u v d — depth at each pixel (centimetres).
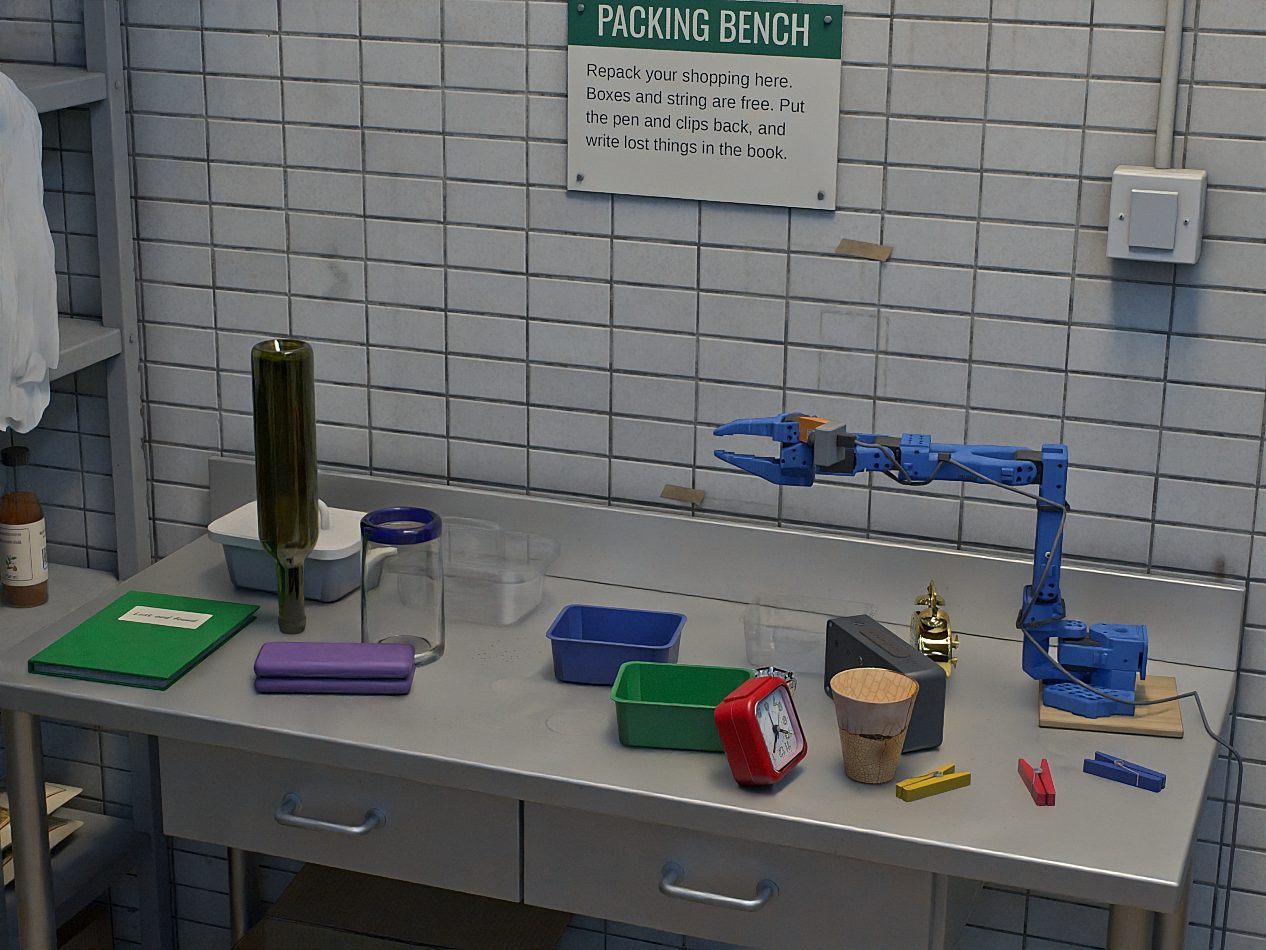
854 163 226.3
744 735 194.1
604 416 244.2
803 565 237.4
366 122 244.3
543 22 233.8
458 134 240.9
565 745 204.9
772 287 233.1
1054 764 202.1
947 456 207.4
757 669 219.3
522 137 238.3
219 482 260.7
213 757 214.3
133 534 266.2
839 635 213.1
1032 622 211.1
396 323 250.1
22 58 257.6
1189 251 212.6
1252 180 212.9
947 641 216.1
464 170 241.8
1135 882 181.4
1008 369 226.7
